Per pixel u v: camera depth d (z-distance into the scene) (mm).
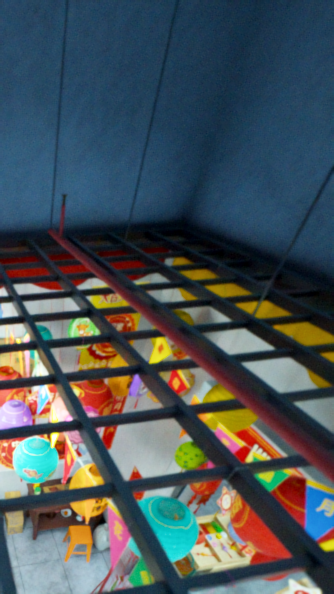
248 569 609
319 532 915
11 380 1059
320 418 1660
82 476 1649
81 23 1626
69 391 984
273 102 1659
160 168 2108
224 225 2044
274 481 1045
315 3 1432
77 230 2283
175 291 2562
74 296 1555
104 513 4652
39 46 1656
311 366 1114
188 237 2299
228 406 960
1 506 717
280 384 1840
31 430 893
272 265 1766
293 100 1570
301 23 1493
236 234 1971
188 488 2800
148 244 2154
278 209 1712
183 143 2035
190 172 2151
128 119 1912
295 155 1596
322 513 903
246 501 745
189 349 893
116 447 3972
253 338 1962
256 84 1728
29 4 1558
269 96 1674
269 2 1610
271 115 1678
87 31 1647
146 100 1866
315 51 1457
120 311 1447
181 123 1965
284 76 1593
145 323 2905
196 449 2157
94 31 1651
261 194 1788
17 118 1830
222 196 2027
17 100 1780
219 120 1971
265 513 701
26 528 4684
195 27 1699
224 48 1771
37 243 2267
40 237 2260
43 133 1893
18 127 1857
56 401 1896
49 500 729
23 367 2715
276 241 1746
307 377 1693
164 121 1945
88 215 2229
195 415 896
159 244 2166
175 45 1732
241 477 749
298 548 639
